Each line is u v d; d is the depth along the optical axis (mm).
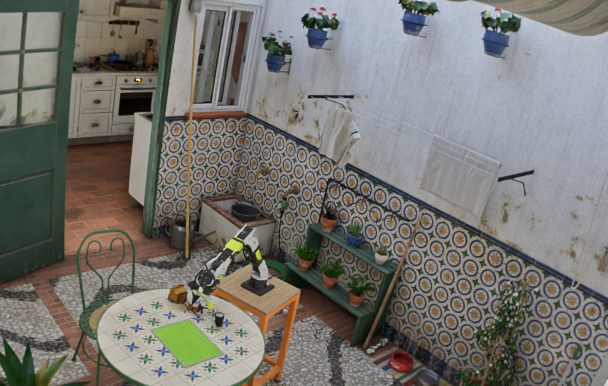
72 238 4557
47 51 3453
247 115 5025
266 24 4725
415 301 3913
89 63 6755
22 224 3751
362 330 3956
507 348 3403
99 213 5080
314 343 3919
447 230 3660
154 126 4551
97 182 5706
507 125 3264
